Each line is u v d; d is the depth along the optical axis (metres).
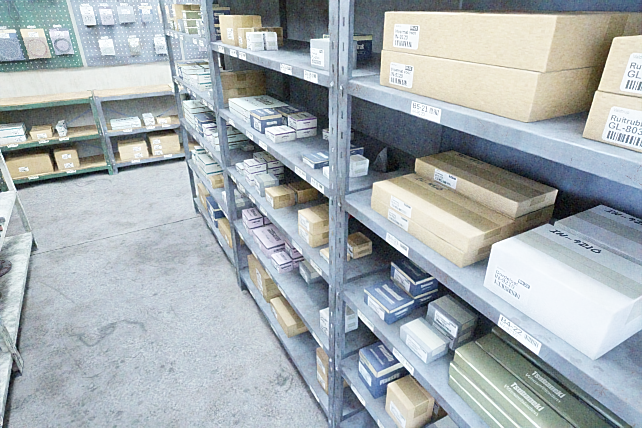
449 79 0.693
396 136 1.416
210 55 1.842
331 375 1.426
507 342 0.882
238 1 2.447
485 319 1.086
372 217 0.968
